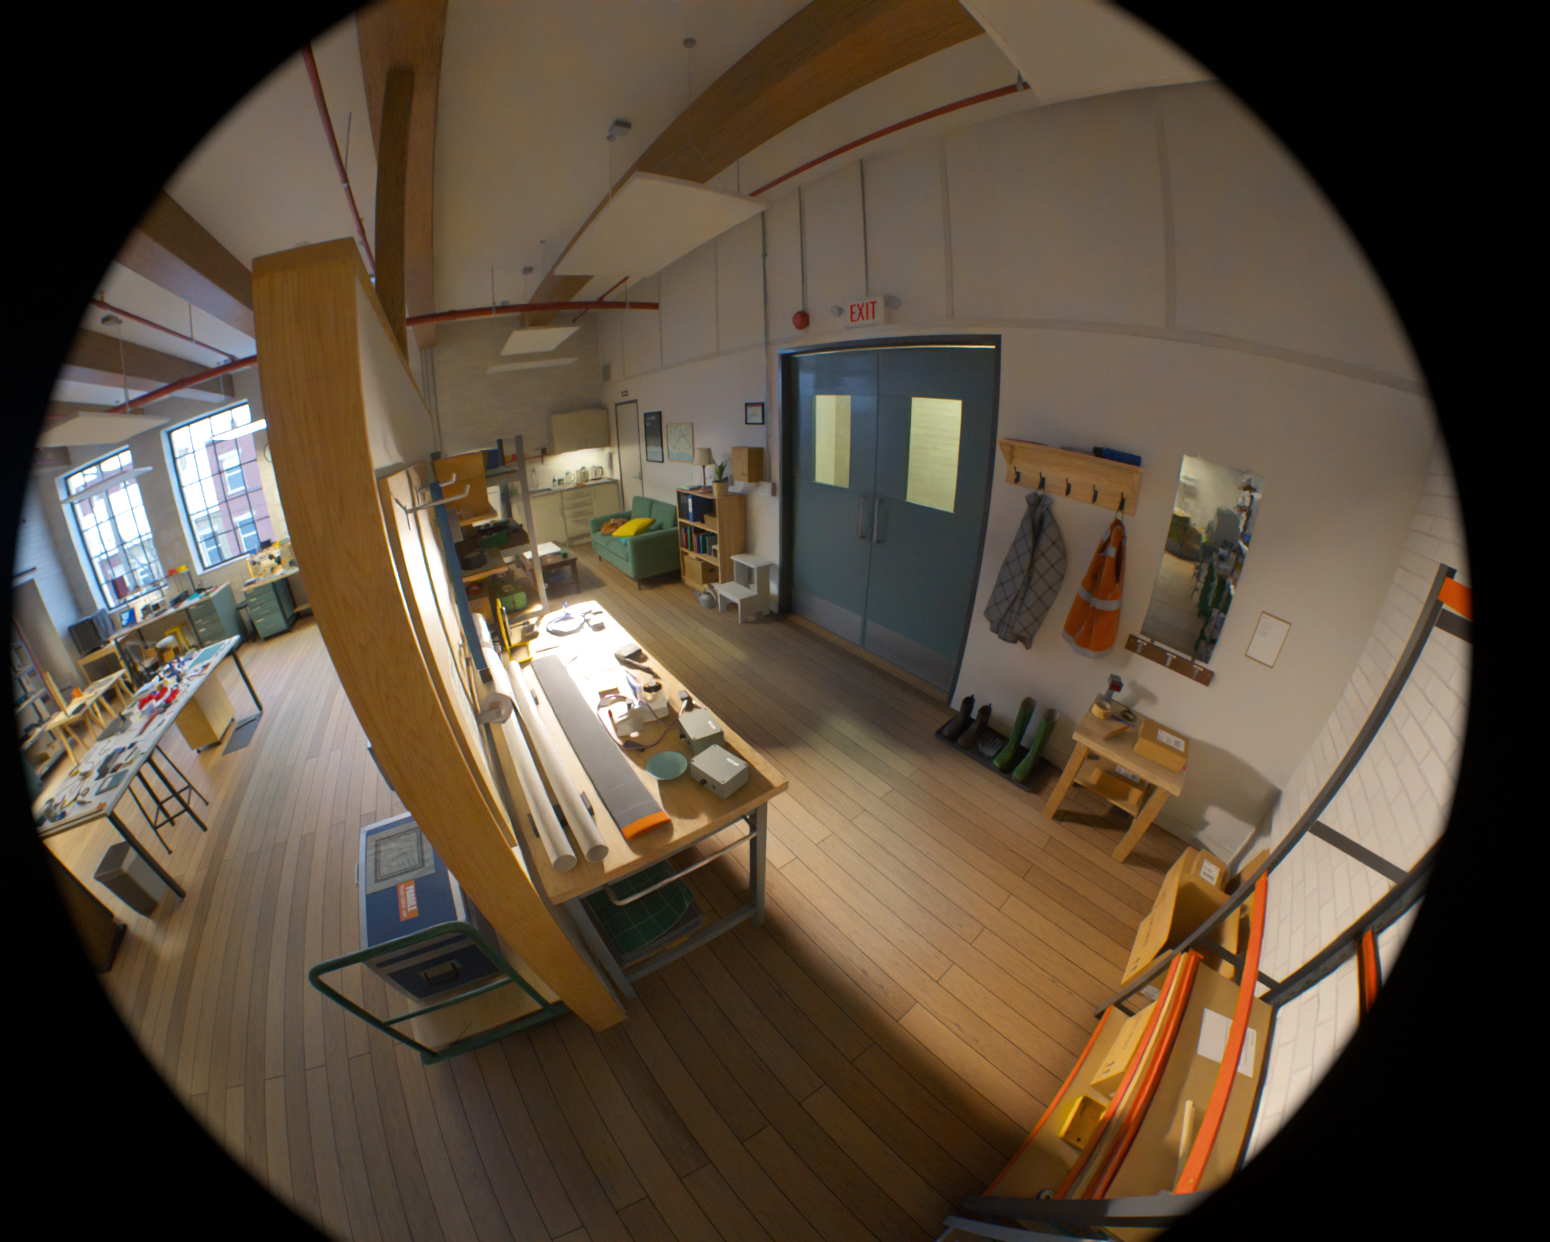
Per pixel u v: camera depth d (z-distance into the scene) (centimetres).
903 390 255.2
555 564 455.6
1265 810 116.4
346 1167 46.8
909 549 294.7
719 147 147.4
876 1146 78.8
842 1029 118.7
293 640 402.6
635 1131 85.5
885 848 192.8
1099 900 144.0
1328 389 64.1
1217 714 138.9
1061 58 31.8
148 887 90.9
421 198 135.6
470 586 221.8
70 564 183.8
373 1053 87.5
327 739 249.0
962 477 243.8
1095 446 160.5
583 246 162.3
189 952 83.8
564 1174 68.7
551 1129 81.8
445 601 106.5
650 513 535.4
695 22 76.7
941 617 288.2
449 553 90.2
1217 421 110.6
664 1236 54.7
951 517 259.5
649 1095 97.5
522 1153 72.1
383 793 211.9
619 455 639.6
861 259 227.1
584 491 639.2
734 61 102.3
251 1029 72.2
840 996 130.7
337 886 149.4
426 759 57.8
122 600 252.8
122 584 250.0
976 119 122.5
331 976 108.7
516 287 396.4
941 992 125.9
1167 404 127.3
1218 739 139.2
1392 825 34.7
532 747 133.0
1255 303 75.8
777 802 223.8
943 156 150.0
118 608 259.3
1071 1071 79.8
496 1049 103.9
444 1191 53.1
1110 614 172.3
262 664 347.4
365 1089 74.2
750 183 228.6
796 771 243.7
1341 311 47.0
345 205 135.5
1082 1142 56.0
